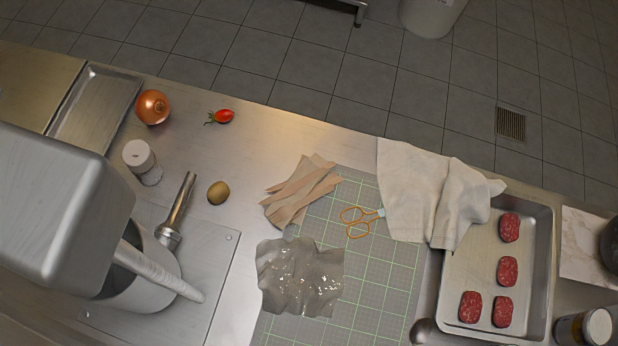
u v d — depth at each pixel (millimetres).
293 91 2020
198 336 703
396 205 832
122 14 2174
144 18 2167
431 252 812
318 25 2217
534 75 2210
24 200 216
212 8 2223
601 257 826
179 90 930
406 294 771
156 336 696
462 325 751
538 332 710
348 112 1992
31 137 234
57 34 2094
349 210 836
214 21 2182
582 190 1913
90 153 234
